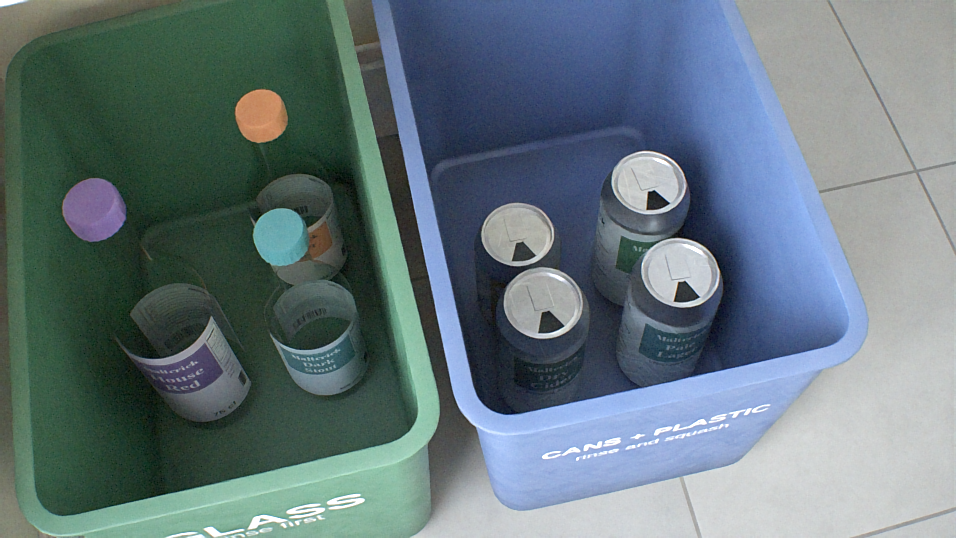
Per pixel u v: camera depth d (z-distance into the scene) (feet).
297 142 2.937
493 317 2.814
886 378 2.785
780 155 2.191
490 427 1.916
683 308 2.363
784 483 2.664
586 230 3.026
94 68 2.512
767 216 2.321
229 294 2.980
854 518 2.609
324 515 2.227
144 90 2.619
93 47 2.454
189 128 2.780
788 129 2.197
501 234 2.609
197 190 3.008
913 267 2.940
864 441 2.705
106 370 2.492
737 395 2.081
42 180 2.363
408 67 2.737
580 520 2.647
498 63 2.837
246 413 2.807
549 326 2.738
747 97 2.312
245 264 3.024
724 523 2.623
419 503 2.382
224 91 2.694
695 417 2.164
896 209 3.033
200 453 2.758
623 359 2.722
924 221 3.009
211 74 2.631
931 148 3.129
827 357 1.949
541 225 2.616
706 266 2.413
